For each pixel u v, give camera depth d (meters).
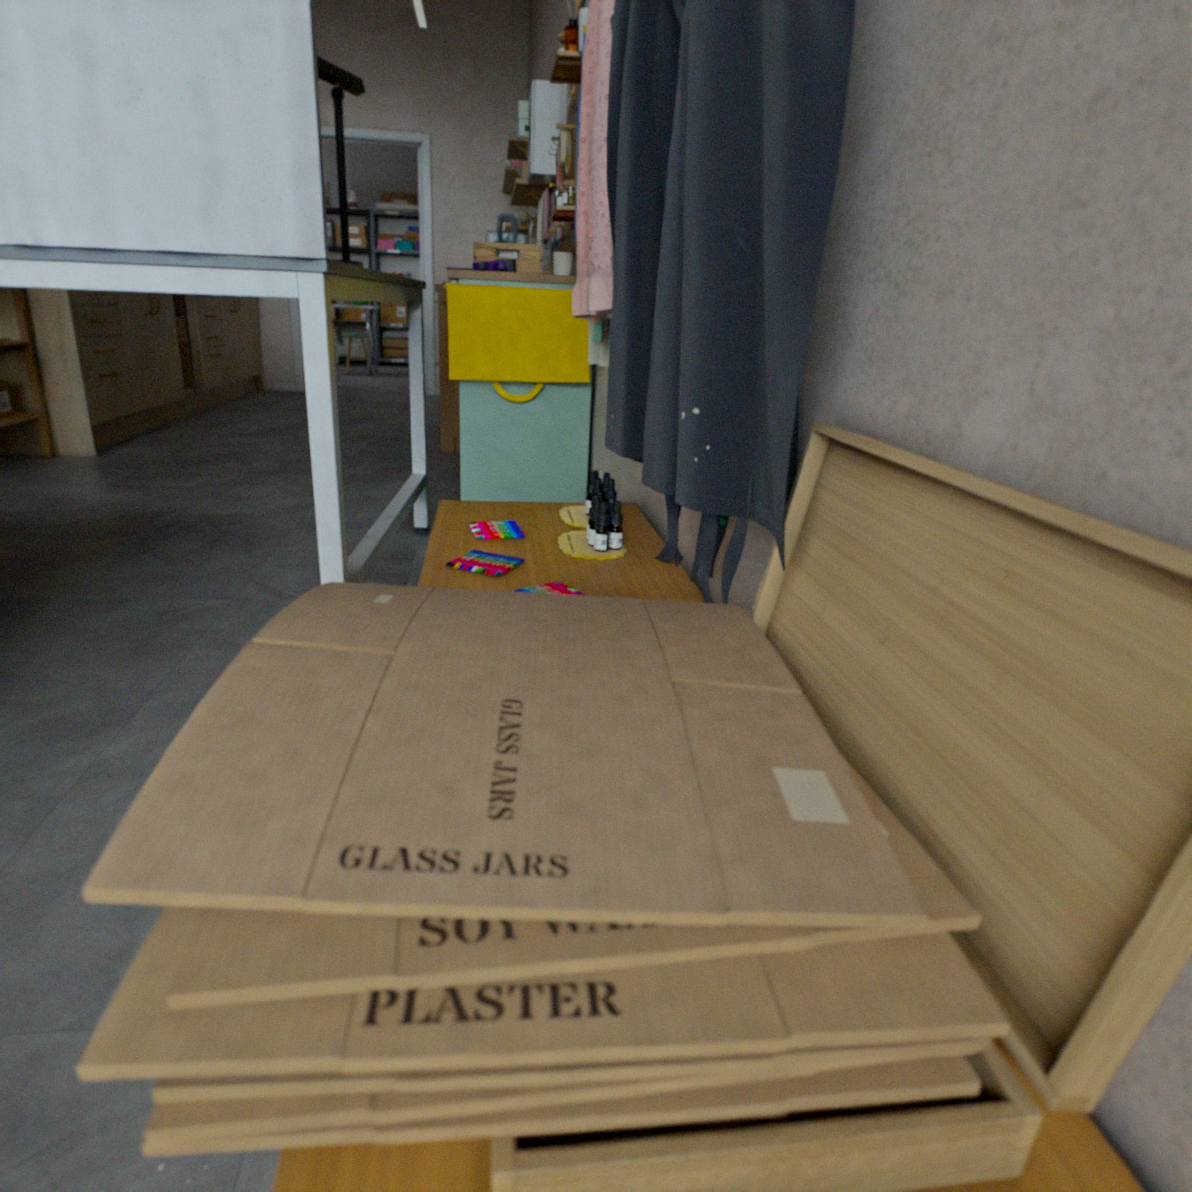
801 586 0.756
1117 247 0.413
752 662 0.655
